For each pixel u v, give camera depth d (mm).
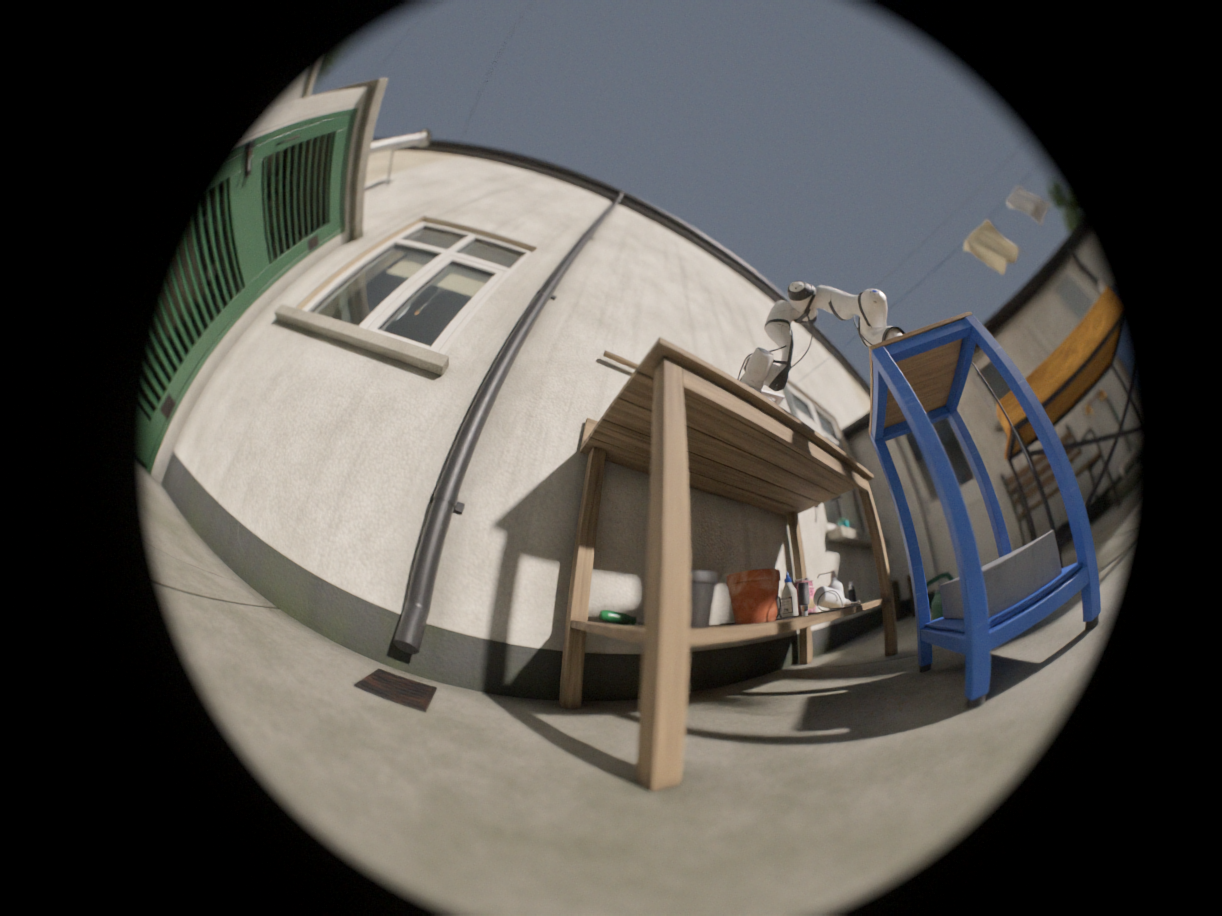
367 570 506
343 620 393
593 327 1436
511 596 701
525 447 944
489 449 873
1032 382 393
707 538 1149
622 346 1474
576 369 1232
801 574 1236
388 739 150
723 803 161
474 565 689
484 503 788
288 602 292
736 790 187
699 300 2402
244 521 257
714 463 1047
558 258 1642
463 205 1497
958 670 247
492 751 246
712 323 2258
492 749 253
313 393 560
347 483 562
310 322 563
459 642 558
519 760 243
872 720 264
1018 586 158
